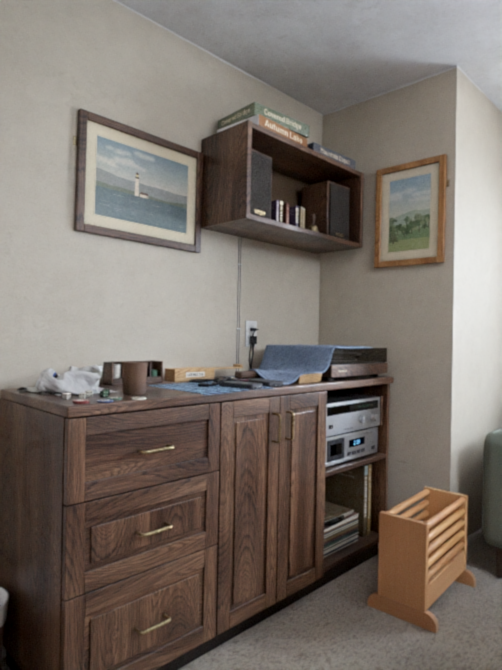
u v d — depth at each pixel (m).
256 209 1.895
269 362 2.097
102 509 1.185
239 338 2.138
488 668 1.441
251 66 2.107
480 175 2.259
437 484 2.090
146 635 1.279
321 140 2.549
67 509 1.123
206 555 1.420
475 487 2.254
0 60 1.438
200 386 1.597
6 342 1.459
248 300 2.180
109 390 1.351
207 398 1.417
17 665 1.361
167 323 1.872
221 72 2.053
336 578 1.972
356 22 1.797
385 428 2.193
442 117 2.103
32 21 1.501
